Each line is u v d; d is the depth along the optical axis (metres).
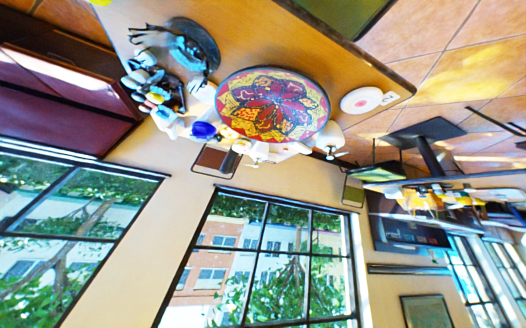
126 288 0.799
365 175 1.507
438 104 0.997
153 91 0.410
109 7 0.273
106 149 1.003
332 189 1.787
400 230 1.900
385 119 1.205
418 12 0.601
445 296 1.724
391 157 1.804
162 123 0.598
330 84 0.355
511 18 0.577
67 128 0.957
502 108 0.951
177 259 0.935
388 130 1.332
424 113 1.086
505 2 0.542
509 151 1.351
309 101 0.345
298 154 1.830
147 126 1.243
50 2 0.770
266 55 0.312
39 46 0.759
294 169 1.688
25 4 0.798
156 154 1.170
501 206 2.718
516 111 0.956
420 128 1.216
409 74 0.838
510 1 0.538
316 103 0.331
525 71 0.738
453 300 1.746
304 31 0.262
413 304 1.480
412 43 0.701
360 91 0.339
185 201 1.101
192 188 1.162
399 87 0.335
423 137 1.272
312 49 0.288
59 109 0.974
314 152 1.944
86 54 0.842
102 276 0.785
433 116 1.100
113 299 0.765
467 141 1.309
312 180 1.722
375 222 1.713
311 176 1.746
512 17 0.574
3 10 0.770
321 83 0.356
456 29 0.631
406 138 1.371
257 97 0.397
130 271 0.832
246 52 0.313
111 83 0.810
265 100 0.415
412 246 1.659
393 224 1.899
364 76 0.323
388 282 1.495
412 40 0.690
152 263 0.882
